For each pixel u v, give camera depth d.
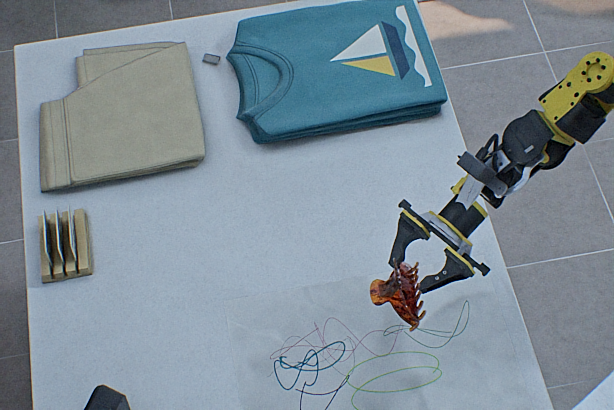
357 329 1.877
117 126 2.099
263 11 2.290
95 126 2.100
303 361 1.847
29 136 2.131
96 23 3.411
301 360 1.848
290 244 1.975
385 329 1.875
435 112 2.115
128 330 1.891
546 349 2.749
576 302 2.819
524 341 1.854
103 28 3.399
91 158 2.059
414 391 1.810
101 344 1.878
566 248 2.908
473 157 1.712
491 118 3.154
